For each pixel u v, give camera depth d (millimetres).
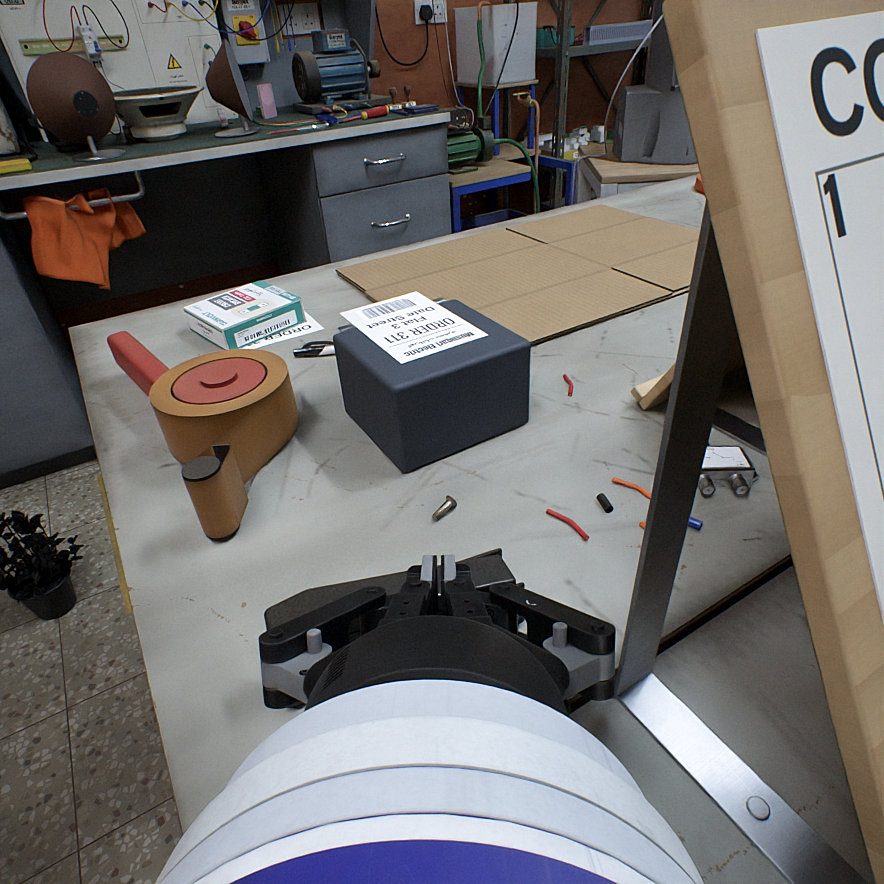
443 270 789
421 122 1899
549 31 2444
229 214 2345
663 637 329
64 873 991
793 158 133
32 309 1631
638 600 258
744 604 343
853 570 144
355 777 84
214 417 441
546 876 70
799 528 142
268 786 90
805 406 136
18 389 1688
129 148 1680
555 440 482
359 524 416
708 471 417
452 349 455
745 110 127
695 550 378
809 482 137
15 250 1778
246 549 402
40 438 1778
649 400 494
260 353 516
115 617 1415
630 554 379
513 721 104
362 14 2152
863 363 144
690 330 185
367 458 477
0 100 1733
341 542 403
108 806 1070
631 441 475
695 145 132
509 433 493
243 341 650
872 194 144
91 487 1828
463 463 465
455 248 857
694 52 125
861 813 156
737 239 131
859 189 142
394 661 141
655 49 1345
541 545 390
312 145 1785
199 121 2038
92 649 1345
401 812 77
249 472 452
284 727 114
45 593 1353
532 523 407
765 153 130
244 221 2386
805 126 134
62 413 1777
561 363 583
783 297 133
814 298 136
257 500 443
